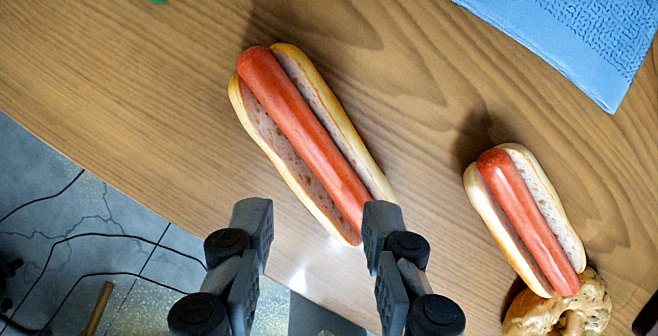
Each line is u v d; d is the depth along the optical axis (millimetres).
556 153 218
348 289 236
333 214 187
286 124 160
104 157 193
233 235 95
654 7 181
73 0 164
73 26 169
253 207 109
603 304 226
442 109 202
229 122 193
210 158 199
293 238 220
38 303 1220
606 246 248
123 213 1135
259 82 150
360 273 233
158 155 196
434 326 70
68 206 1109
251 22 178
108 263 1189
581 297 223
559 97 206
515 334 236
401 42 188
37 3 162
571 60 188
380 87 195
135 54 177
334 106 168
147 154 195
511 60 196
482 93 201
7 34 164
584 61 189
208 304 72
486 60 195
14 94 175
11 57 169
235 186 206
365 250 116
